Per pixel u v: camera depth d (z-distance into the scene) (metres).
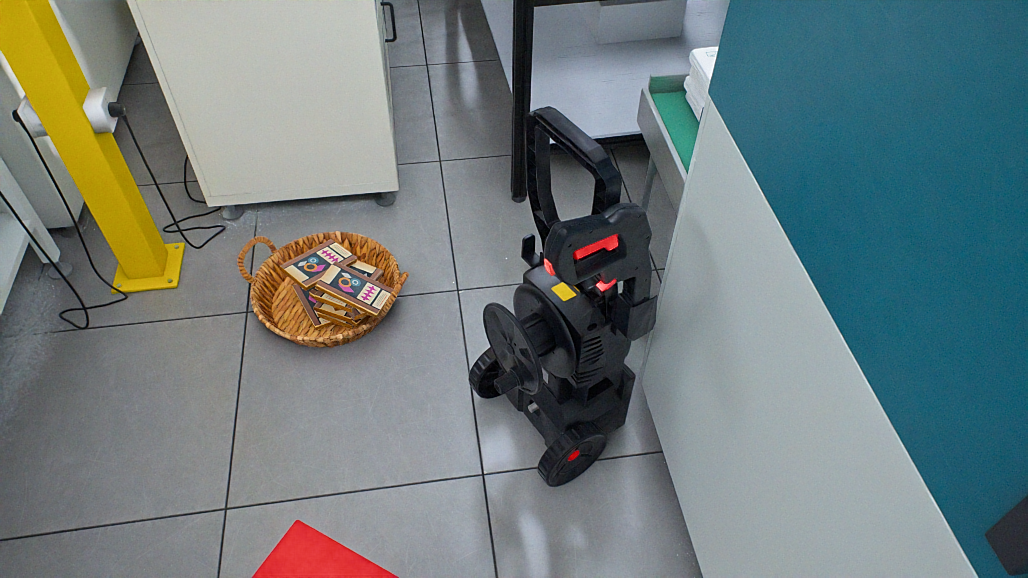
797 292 1.045
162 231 2.377
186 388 1.993
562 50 2.654
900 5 0.773
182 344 2.088
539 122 1.365
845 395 0.951
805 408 1.058
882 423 0.878
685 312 1.512
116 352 2.068
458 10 3.295
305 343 2.038
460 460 1.863
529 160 1.420
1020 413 0.671
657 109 1.884
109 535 1.731
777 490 1.176
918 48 0.752
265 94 2.077
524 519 1.764
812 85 0.952
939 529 0.798
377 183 2.362
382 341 2.102
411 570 1.684
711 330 1.381
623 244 1.273
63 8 2.380
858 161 0.871
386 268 2.225
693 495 1.584
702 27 2.764
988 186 0.680
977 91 0.681
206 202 2.324
